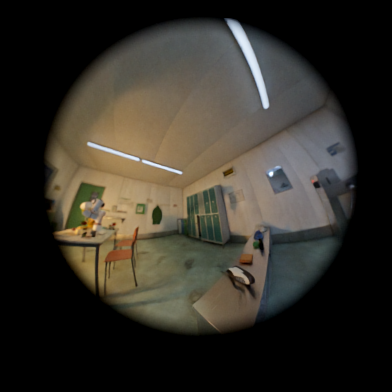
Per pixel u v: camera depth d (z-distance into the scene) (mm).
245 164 2251
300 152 1132
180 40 308
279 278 401
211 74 680
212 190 2487
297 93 654
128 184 2834
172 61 498
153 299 354
